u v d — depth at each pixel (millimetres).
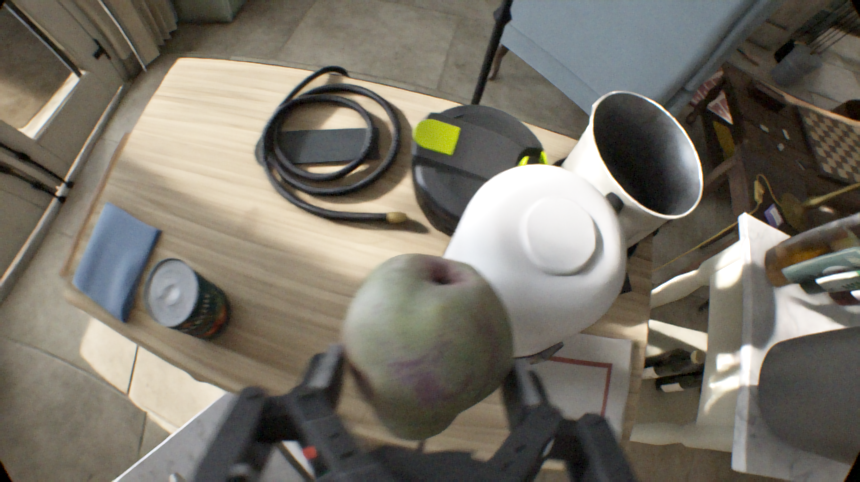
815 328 469
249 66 540
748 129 1138
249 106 514
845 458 323
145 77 1449
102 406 964
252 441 110
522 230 207
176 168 471
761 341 450
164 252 430
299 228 461
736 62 2029
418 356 145
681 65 808
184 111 503
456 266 178
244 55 1522
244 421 113
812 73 2185
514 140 411
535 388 161
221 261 437
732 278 567
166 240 436
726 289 579
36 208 1113
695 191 350
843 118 1293
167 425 992
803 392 349
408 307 150
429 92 1521
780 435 388
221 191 466
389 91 542
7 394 930
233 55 1521
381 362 150
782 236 528
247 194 469
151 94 1416
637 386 434
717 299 601
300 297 434
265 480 481
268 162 469
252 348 408
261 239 451
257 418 117
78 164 1261
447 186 388
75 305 388
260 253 446
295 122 511
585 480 113
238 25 1591
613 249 208
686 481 1076
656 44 830
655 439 645
